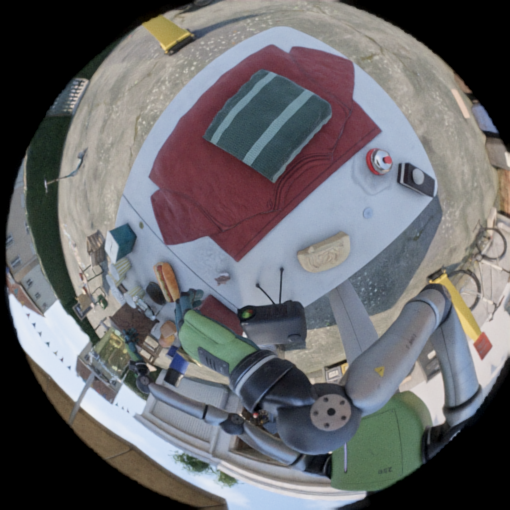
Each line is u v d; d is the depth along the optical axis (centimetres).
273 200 29.6
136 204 33.1
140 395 240.7
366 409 5.4
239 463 91.4
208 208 31.6
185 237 35.7
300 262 33.2
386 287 120.7
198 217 32.7
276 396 7.6
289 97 16.7
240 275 39.6
